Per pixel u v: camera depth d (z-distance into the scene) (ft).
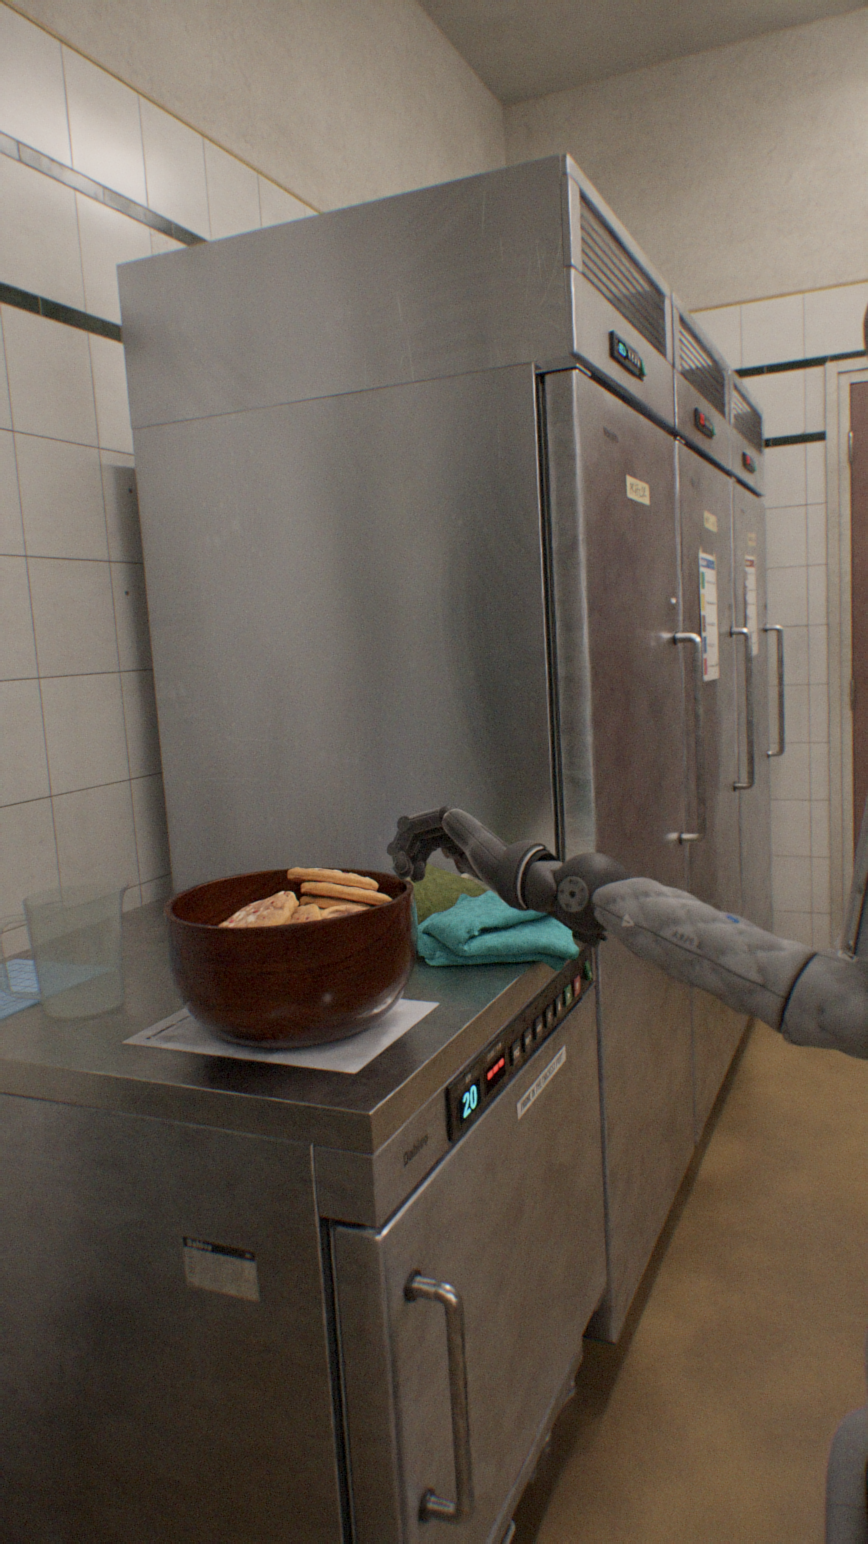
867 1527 3.314
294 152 8.249
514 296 5.203
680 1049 7.369
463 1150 3.841
